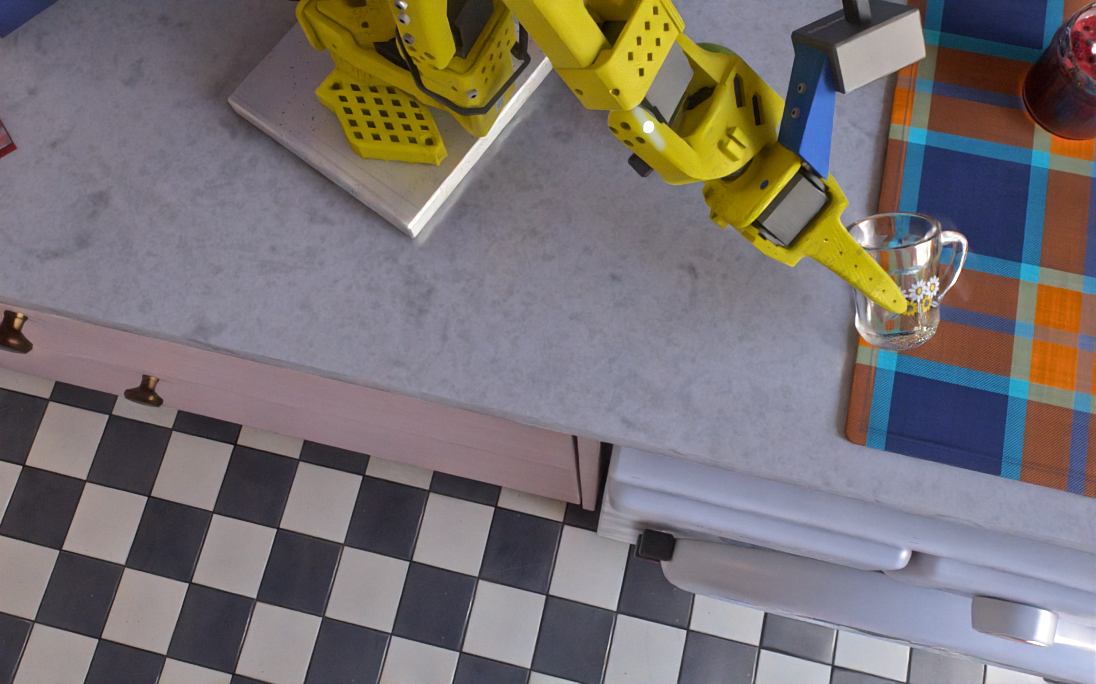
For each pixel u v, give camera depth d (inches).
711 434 20.24
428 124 21.04
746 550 30.92
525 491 52.35
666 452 20.71
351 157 21.63
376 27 19.33
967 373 20.28
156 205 22.22
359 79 21.18
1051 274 20.86
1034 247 21.05
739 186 17.25
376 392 28.46
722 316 20.99
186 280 21.65
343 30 19.44
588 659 52.33
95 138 22.78
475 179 22.14
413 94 20.28
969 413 20.03
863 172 21.87
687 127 16.56
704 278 21.26
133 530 55.17
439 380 20.78
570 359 20.82
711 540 40.17
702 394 20.50
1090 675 28.59
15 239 22.08
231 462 56.13
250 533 54.91
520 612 53.15
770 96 17.06
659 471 22.00
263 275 21.62
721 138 16.49
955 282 20.87
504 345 20.96
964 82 22.28
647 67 15.28
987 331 20.53
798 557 29.58
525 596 53.39
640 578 53.47
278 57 22.45
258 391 35.74
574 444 30.20
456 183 21.93
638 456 22.12
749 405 20.40
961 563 22.11
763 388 20.49
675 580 35.07
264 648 53.04
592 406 20.50
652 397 20.52
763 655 52.08
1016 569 21.20
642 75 15.29
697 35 23.06
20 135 22.87
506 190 22.04
